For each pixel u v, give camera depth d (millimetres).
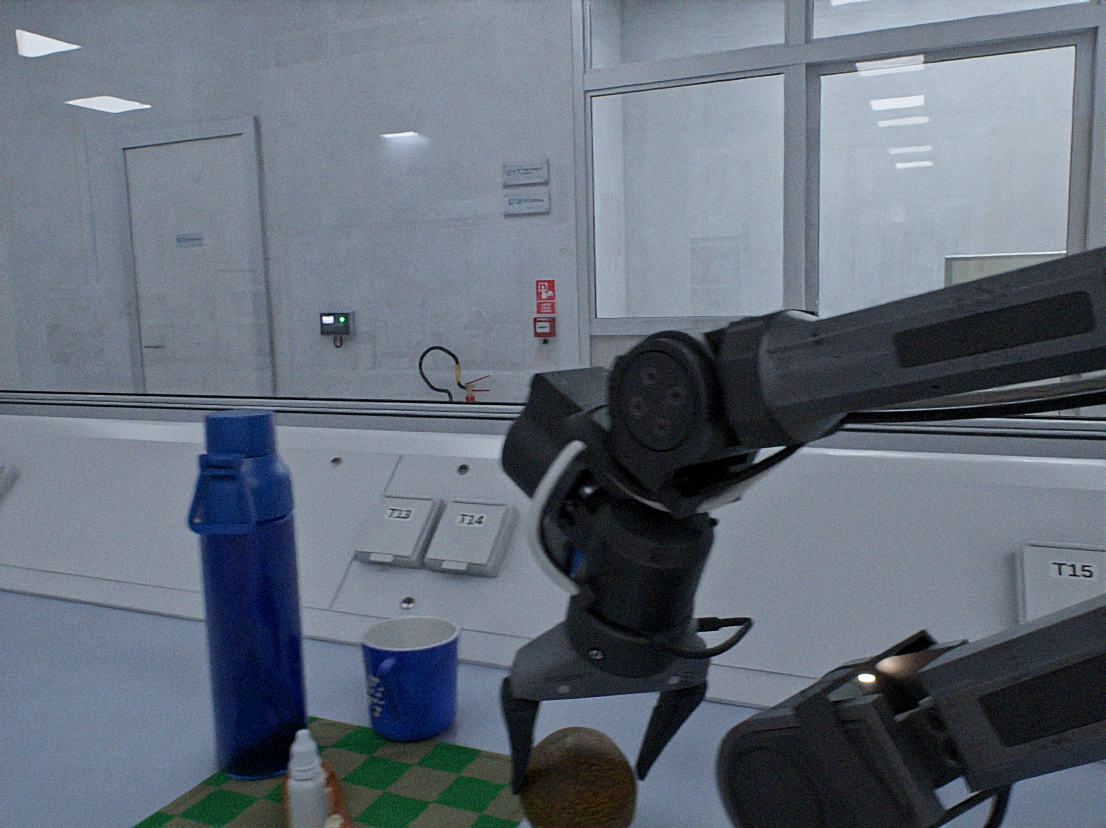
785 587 820
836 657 764
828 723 318
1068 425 912
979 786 308
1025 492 812
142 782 668
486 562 909
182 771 683
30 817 626
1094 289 260
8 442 1346
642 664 441
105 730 752
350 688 821
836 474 885
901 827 302
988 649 302
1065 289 265
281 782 661
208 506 637
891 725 310
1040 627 292
